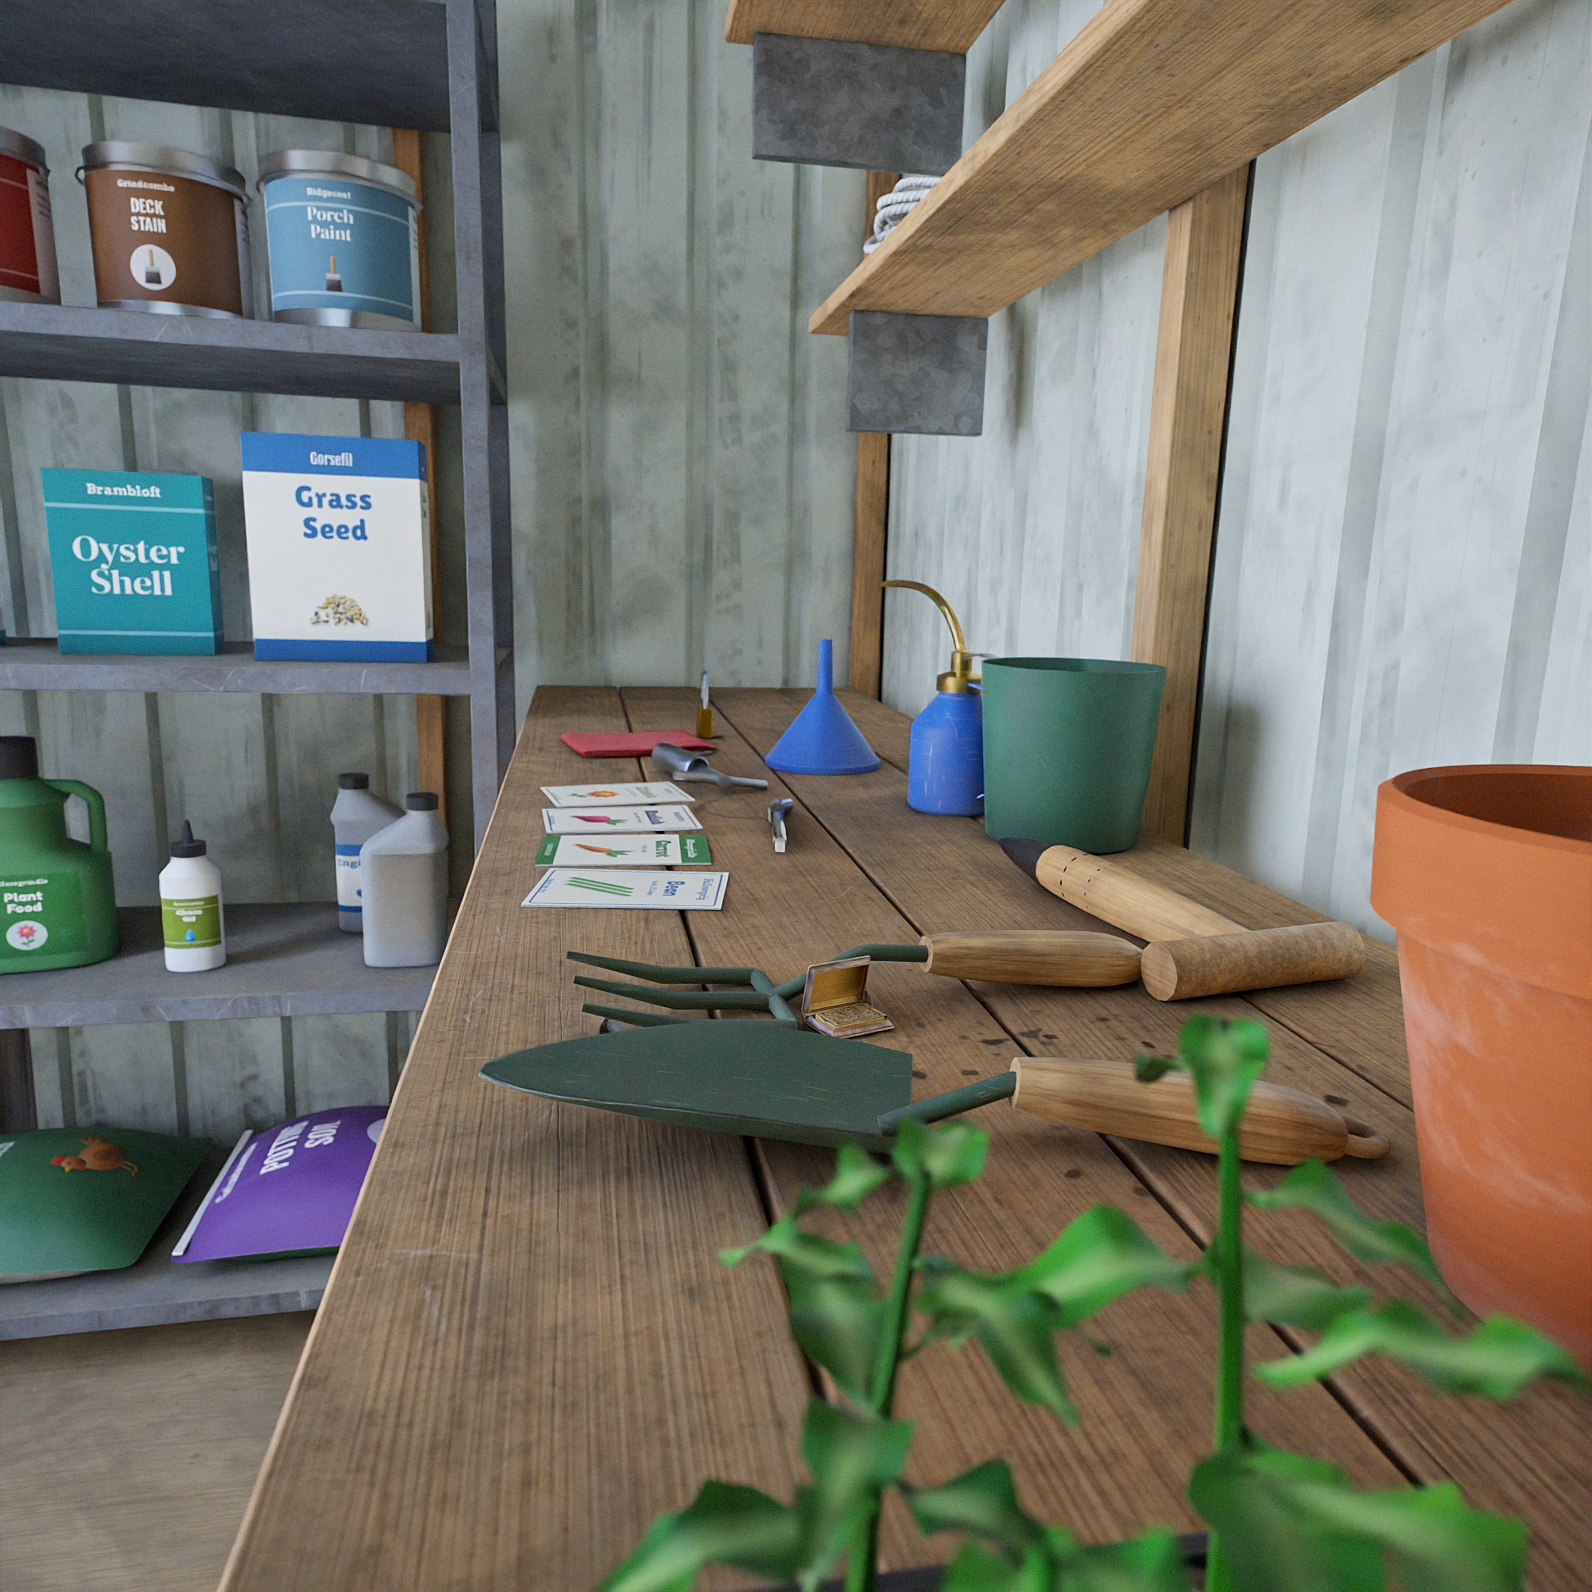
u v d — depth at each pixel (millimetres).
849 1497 128
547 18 1745
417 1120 425
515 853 808
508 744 1852
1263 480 874
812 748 1152
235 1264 1612
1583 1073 284
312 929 1733
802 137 1352
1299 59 639
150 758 1840
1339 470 788
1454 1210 330
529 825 893
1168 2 578
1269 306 892
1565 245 613
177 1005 1461
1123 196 870
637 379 1860
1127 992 573
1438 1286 145
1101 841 843
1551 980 278
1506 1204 310
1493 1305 323
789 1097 427
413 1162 396
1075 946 565
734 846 845
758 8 1269
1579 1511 265
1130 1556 82
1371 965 625
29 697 1799
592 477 1889
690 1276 337
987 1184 391
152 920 1757
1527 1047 293
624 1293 329
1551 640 638
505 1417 281
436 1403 285
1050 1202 382
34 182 1376
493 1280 333
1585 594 600
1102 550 1142
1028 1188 390
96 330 1308
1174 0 576
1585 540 617
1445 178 695
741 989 562
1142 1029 528
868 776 1141
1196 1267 155
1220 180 882
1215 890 763
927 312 1274
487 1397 288
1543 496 631
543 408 1844
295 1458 268
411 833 1549
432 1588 236
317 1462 267
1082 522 1186
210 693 1837
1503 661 651
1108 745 823
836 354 1908
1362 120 768
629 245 1822
